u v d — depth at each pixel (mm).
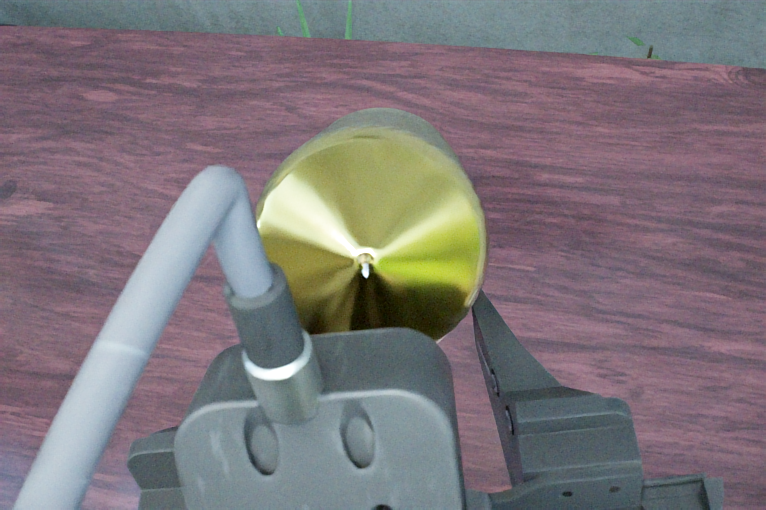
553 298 553
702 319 533
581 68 605
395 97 621
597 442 228
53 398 585
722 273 541
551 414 229
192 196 116
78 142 653
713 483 229
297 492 156
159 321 107
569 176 580
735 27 1130
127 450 564
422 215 245
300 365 143
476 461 526
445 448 151
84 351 593
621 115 588
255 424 154
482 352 285
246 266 127
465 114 608
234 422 152
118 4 1338
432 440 151
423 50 631
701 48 1185
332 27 1301
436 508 155
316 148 250
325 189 246
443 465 153
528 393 246
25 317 609
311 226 246
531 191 580
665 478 240
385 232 241
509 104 605
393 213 243
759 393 512
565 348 541
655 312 540
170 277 109
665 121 582
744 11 1097
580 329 544
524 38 1242
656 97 589
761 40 1143
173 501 246
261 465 157
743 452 502
